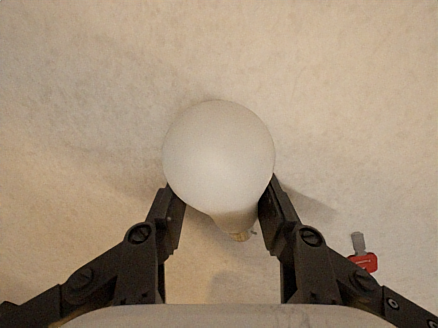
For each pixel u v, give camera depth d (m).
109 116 0.119
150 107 0.113
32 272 0.215
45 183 0.151
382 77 0.092
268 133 0.074
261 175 0.068
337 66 0.092
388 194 0.118
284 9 0.085
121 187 0.143
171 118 0.114
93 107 0.118
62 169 0.143
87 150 0.132
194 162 0.062
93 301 0.057
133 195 0.145
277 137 0.111
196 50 0.097
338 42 0.088
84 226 0.169
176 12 0.091
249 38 0.092
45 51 0.107
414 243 0.132
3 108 0.126
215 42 0.094
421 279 0.145
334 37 0.087
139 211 0.152
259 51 0.094
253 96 0.103
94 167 0.138
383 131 0.102
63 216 0.166
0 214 0.176
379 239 0.134
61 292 0.057
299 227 0.073
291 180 0.122
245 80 0.100
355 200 0.123
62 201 0.158
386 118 0.099
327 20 0.085
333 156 0.112
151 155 0.128
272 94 0.101
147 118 0.116
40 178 0.150
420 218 0.123
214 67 0.099
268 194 0.092
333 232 0.136
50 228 0.176
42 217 0.170
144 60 0.102
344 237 0.137
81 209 0.159
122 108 0.116
